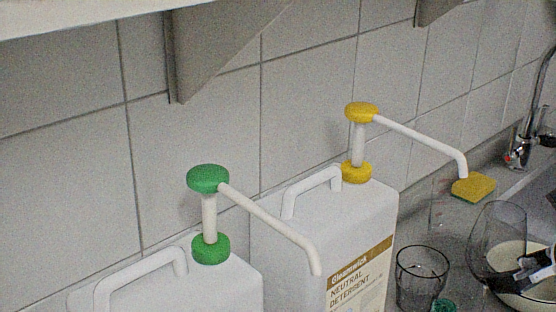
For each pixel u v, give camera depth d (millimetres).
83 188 634
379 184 807
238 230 848
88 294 599
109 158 644
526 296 896
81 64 581
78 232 649
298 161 892
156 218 725
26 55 539
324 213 740
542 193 1415
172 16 630
